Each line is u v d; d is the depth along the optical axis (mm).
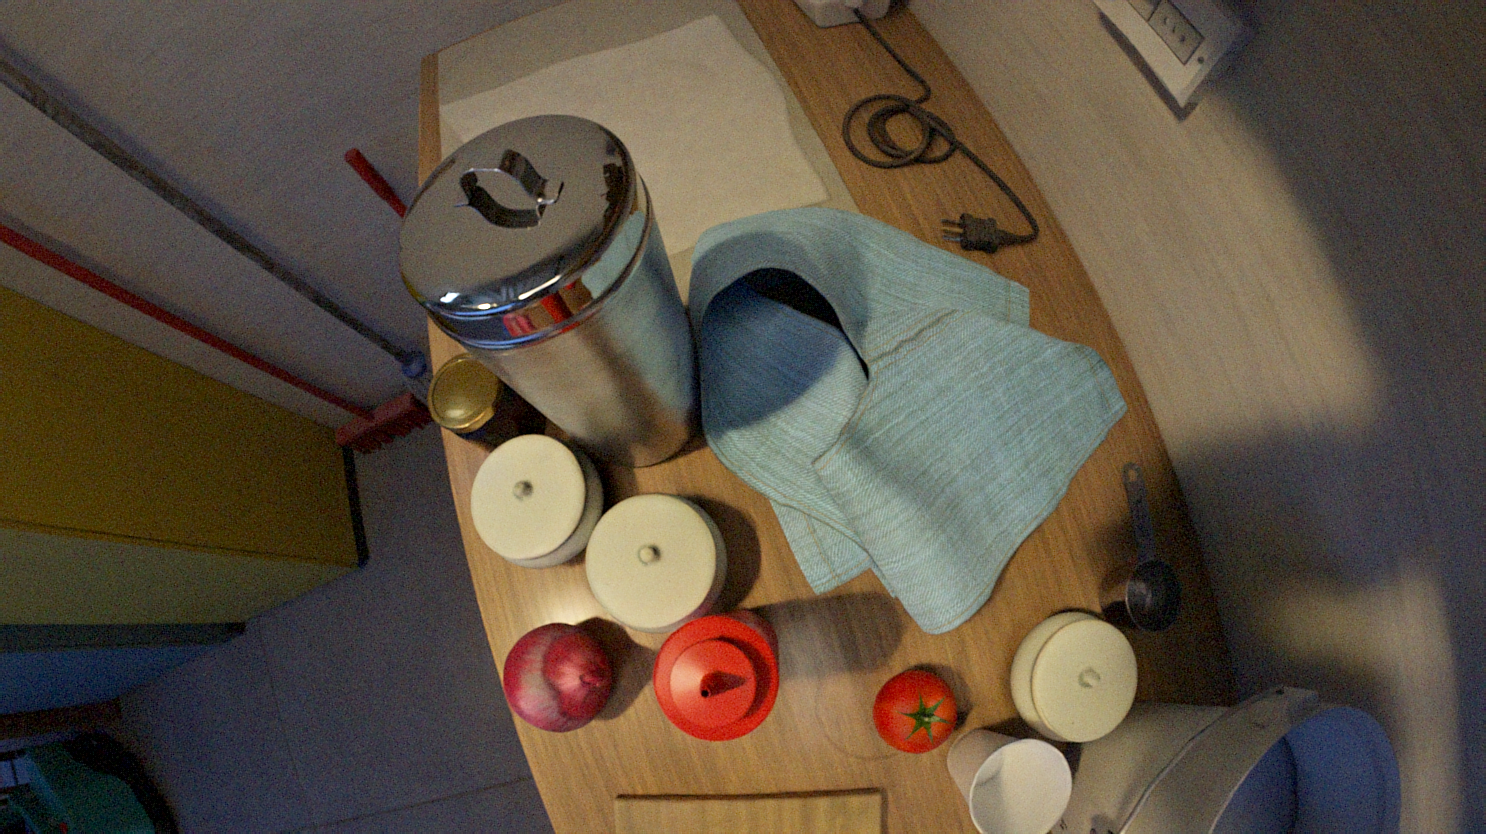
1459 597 179
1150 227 331
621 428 297
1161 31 210
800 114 414
